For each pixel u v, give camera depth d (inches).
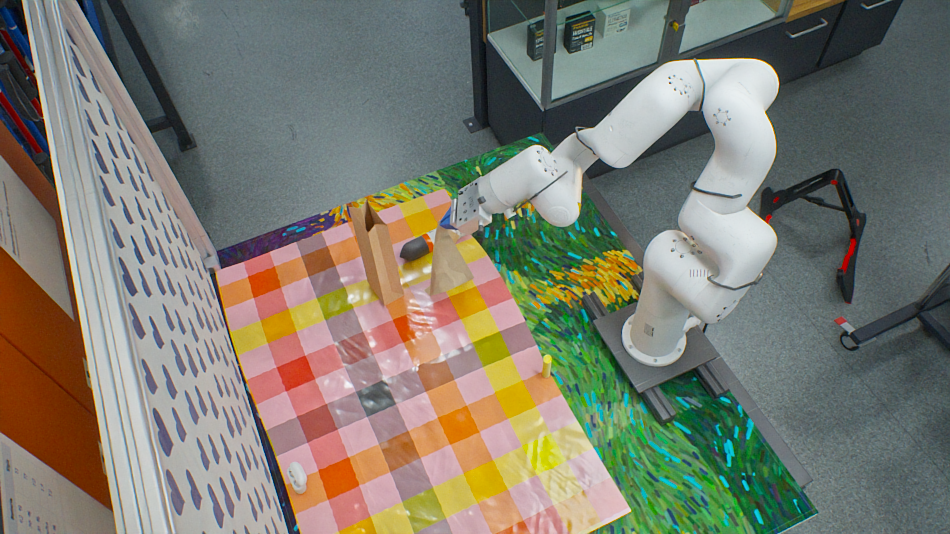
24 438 31.42
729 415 56.78
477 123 123.83
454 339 61.52
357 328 62.46
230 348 61.00
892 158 115.65
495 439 56.43
